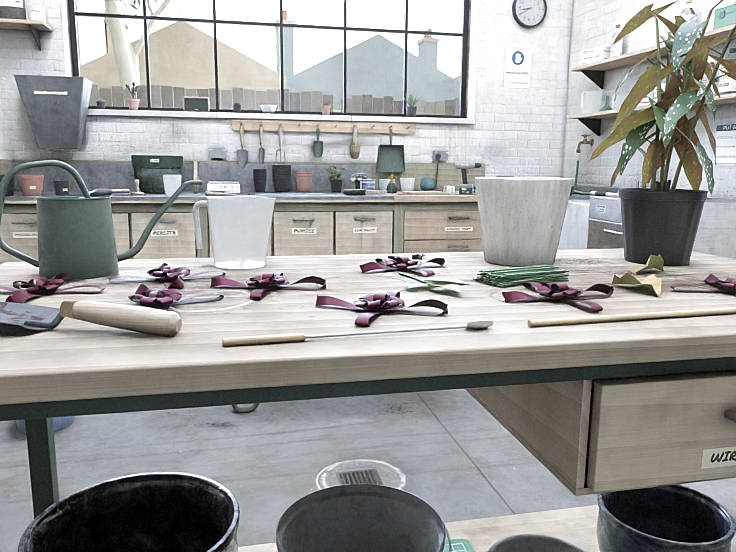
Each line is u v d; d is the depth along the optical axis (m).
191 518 1.161
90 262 1.061
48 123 4.148
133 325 0.710
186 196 3.936
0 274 1.095
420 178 4.965
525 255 1.212
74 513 1.080
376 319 0.804
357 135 4.828
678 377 0.784
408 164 4.925
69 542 1.078
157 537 1.172
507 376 0.737
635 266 1.245
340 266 1.213
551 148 5.185
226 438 2.527
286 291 0.973
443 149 4.992
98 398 0.642
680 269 1.214
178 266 1.195
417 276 1.113
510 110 5.053
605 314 0.843
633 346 0.726
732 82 3.273
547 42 5.019
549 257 1.230
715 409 0.793
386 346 0.686
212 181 4.546
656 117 1.228
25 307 0.778
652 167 1.340
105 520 1.130
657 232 1.238
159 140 4.533
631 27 1.411
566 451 0.811
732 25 3.159
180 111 4.502
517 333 0.744
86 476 2.213
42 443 1.238
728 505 2.062
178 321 0.715
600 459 0.770
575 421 0.787
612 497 1.291
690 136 1.222
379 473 2.253
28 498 2.066
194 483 1.149
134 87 4.474
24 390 0.591
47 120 4.140
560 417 0.823
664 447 0.787
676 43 1.217
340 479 2.209
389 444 2.486
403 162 4.876
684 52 1.196
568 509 1.571
